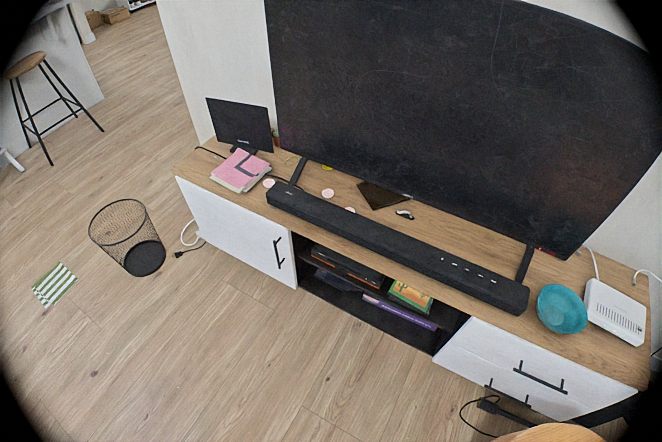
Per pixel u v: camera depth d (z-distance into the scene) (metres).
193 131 2.192
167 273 1.464
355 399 1.143
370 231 0.880
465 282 0.787
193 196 1.164
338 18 0.688
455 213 0.912
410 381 1.185
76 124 2.276
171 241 1.583
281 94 0.930
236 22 1.092
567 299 0.784
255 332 1.298
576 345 0.728
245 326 1.313
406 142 0.831
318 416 1.103
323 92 0.852
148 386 1.141
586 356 0.709
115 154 2.029
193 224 1.656
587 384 0.747
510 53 0.566
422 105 0.737
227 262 1.512
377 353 1.254
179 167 1.121
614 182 0.615
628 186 0.602
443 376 1.197
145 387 1.138
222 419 1.085
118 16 3.863
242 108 1.044
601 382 0.711
